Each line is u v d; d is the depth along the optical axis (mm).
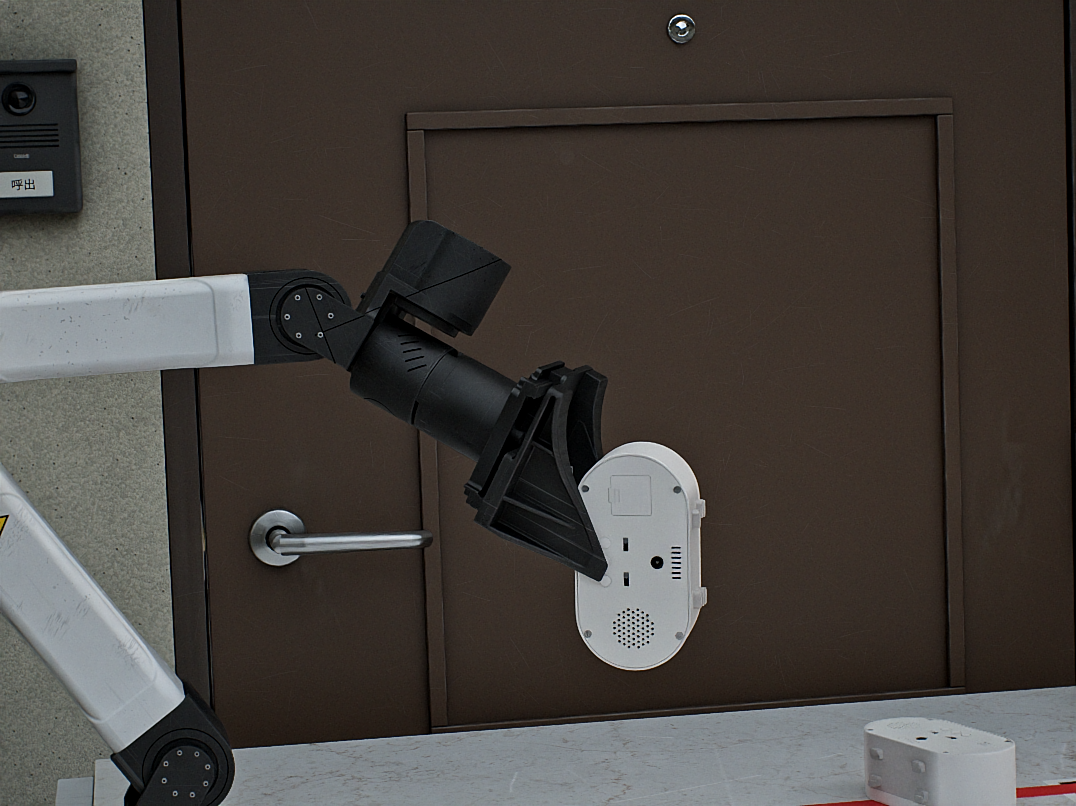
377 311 1472
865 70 2185
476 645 2156
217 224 2085
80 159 2032
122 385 2074
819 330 2195
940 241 2203
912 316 2211
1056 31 2217
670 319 2168
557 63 2131
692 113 2148
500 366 2141
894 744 1742
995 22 2206
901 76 2192
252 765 1962
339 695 2136
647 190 2155
